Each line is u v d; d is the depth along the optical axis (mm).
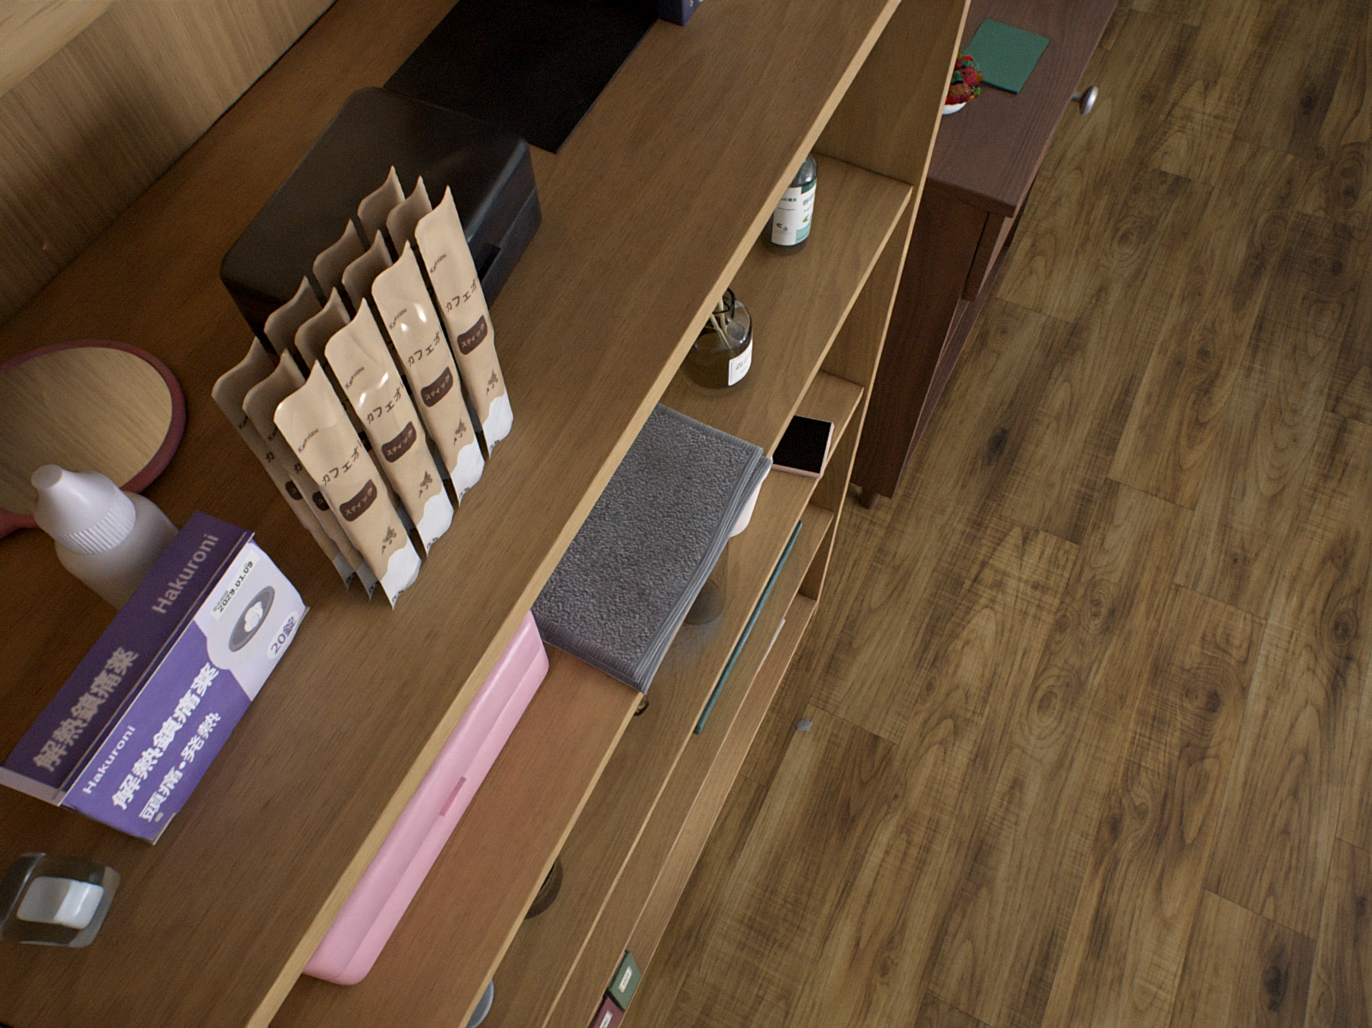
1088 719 1633
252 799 368
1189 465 1852
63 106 452
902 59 811
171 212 496
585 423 444
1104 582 1744
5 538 415
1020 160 1147
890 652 1681
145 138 492
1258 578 1750
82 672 325
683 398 796
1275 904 1510
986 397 1919
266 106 529
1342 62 2328
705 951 1470
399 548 384
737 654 1254
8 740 378
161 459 425
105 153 477
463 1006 597
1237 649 1691
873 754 1603
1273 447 1871
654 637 691
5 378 443
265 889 355
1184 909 1505
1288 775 1597
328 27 557
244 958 345
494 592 406
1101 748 1612
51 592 405
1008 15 1257
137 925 349
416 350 346
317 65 544
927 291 1287
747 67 548
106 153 477
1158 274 2057
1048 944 1480
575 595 705
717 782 1513
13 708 384
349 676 390
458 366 384
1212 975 1466
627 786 941
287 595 381
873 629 1700
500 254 450
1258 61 2335
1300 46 2354
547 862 634
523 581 408
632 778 944
